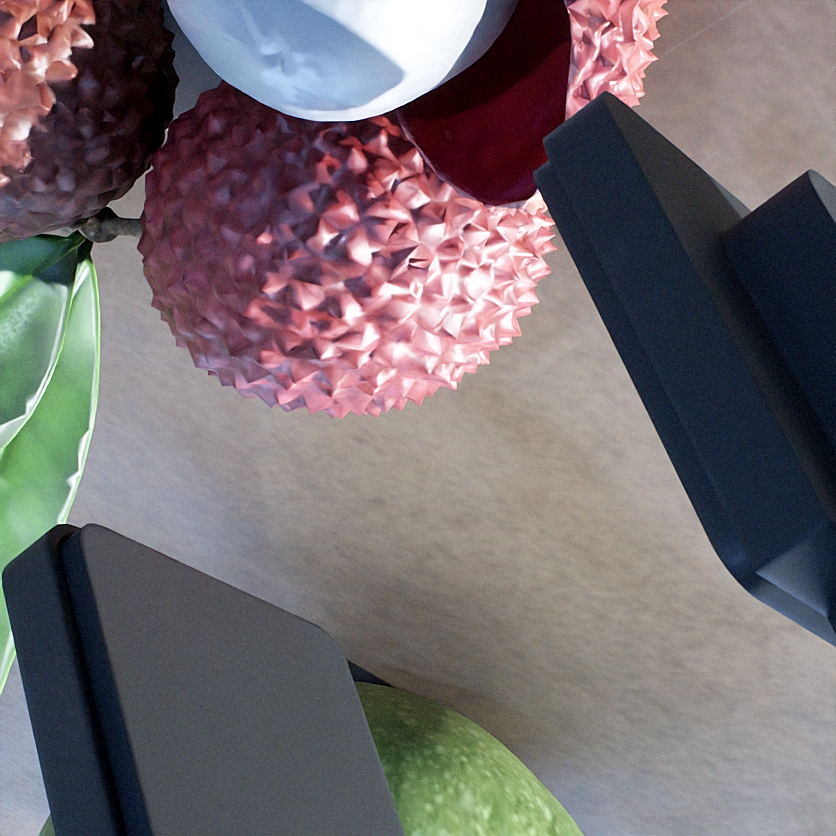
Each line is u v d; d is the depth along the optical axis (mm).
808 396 127
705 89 201
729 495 118
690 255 127
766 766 308
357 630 320
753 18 191
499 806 293
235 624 164
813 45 191
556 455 262
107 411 294
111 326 275
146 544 323
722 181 210
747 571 118
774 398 121
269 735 158
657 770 321
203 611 161
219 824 145
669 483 257
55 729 146
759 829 325
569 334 240
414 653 319
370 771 166
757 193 210
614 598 284
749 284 133
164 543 320
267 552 310
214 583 165
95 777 141
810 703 288
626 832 344
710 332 123
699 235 133
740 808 322
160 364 279
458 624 307
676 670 294
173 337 272
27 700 149
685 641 287
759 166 207
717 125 204
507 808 294
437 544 290
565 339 242
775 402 120
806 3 187
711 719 302
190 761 147
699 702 299
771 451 117
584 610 290
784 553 114
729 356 122
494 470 270
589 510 269
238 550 313
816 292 130
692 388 122
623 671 300
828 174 204
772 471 117
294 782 156
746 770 311
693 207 137
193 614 160
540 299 237
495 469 269
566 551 279
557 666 306
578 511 270
